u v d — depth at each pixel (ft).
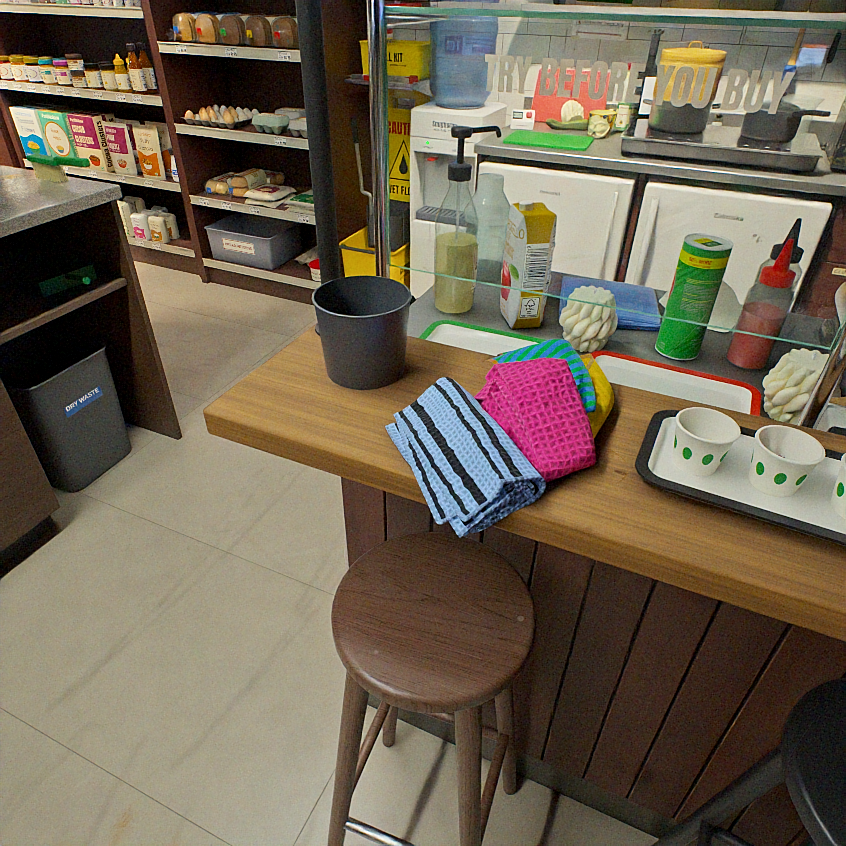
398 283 2.289
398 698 2.268
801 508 1.758
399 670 2.347
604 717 3.596
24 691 4.722
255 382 2.287
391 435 1.992
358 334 2.100
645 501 1.792
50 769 4.263
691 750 3.320
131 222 11.409
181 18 8.771
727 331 3.368
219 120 9.378
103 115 10.569
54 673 4.847
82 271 5.971
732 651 2.811
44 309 5.541
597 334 3.082
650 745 3.556
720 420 1.883
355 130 8.750
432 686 2.294
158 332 9.488
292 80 9.772
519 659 2.391
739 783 2.889
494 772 3.387
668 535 1.683
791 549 1.647
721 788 3.389
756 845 3.539
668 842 3.611
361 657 2.387
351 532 3.545
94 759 4.321
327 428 2.060
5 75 10.641
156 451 7.120
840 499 1.718
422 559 2.801
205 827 3.986
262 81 9.996
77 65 9.943
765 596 1.567
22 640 5.082
